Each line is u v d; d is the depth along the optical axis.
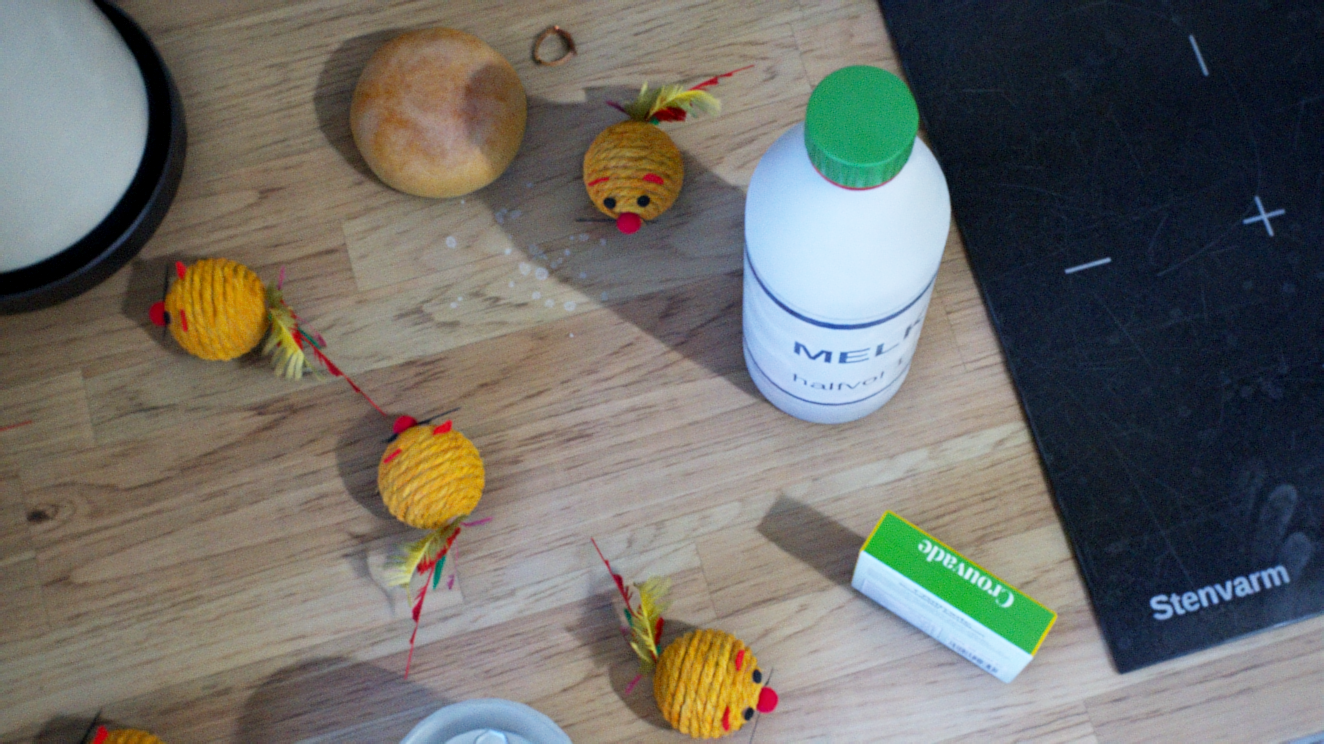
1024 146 0.979
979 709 0.901
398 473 0.892
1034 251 0.962
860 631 0.913
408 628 0.916
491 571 0.923
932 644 0.910
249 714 0.904
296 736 0.901
